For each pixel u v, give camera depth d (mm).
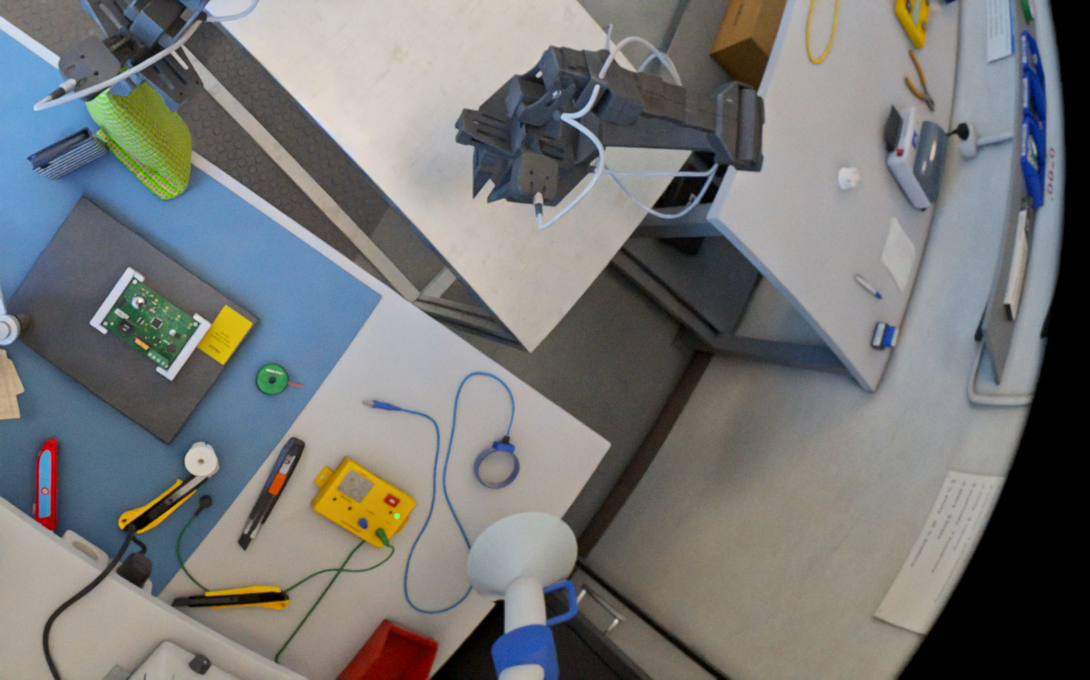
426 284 2028
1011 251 633
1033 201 617
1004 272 630
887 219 1139
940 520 620
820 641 789
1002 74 908
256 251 1141
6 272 1139
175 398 1104
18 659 828
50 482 1091
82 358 1110
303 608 1091
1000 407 568
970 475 582
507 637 691
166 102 819
